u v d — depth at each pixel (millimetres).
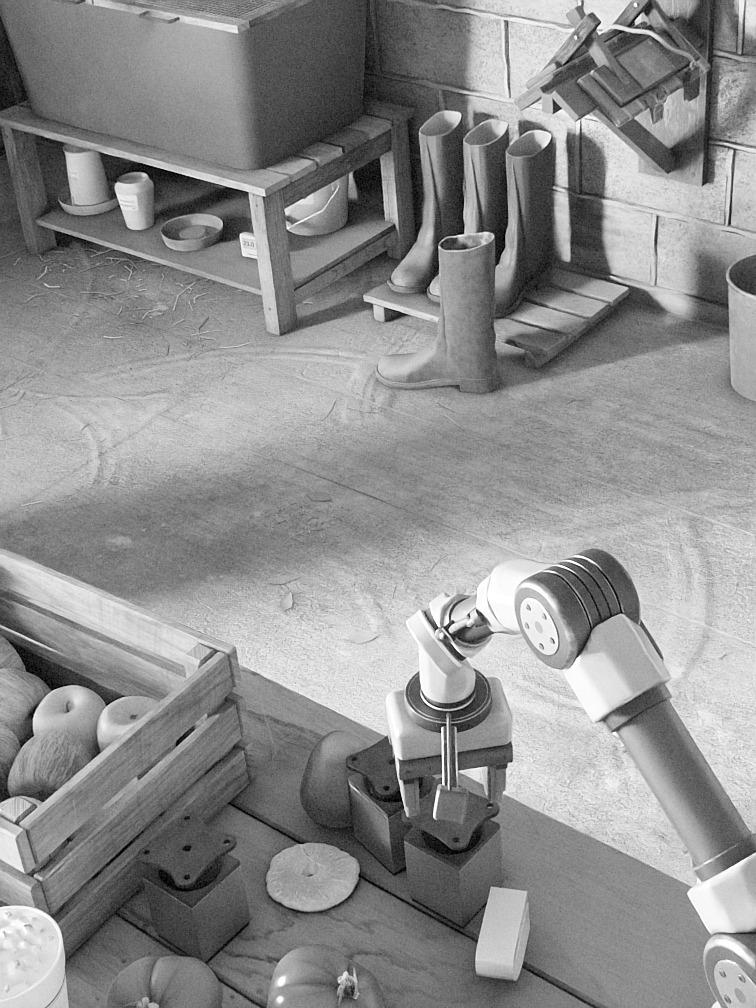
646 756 1007
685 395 3584
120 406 3724
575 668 1021
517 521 3229
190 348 3933
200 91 3738
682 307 3875
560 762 2652
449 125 3953
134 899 1443
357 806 1443
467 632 1167
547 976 1342
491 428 3528
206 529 3285
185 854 1340
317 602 3056
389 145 4068
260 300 4120
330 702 2817
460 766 1288
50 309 4164
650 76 3246
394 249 4251
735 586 3005
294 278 3975
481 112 3967
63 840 1334
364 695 2826
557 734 2708
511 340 3726
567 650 1017
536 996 1324
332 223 4166
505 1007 1317
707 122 3559
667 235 3799
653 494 3273
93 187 4374
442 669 1216
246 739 1607
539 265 3892
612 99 3187
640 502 3253
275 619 3022
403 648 2925
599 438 3463
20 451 3590
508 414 3571
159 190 4495
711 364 3688
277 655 2934
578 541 3158
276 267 3859
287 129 3809
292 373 3794
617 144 3759
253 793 1543
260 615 3036
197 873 1322
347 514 3293
